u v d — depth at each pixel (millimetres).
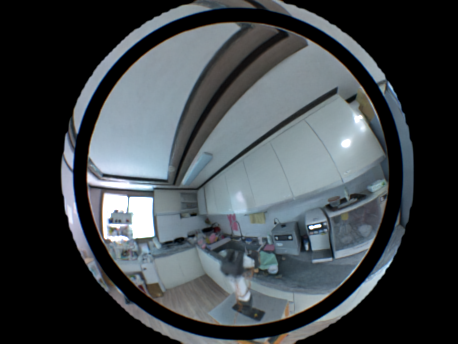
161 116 456
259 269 539
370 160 229
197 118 547
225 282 698
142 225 1149
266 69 308
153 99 321
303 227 777
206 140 806
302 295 179
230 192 1299
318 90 407
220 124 674
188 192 2090
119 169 651
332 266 225
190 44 133
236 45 174
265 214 1164
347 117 339
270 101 542
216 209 1542
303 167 647
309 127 606
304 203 824
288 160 751
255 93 470
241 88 417
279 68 301
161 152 786
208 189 1833
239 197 1157
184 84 334
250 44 171
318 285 162
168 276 722
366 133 231
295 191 679
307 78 333
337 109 393
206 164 1144
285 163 770
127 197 1096
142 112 348
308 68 258
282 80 379
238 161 1239
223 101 481
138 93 227
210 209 1709
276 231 745
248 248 1115
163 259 861
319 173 547
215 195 1602
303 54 176
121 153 500
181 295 515
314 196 755
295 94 478
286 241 652
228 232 1689
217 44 172
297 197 671
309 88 408
